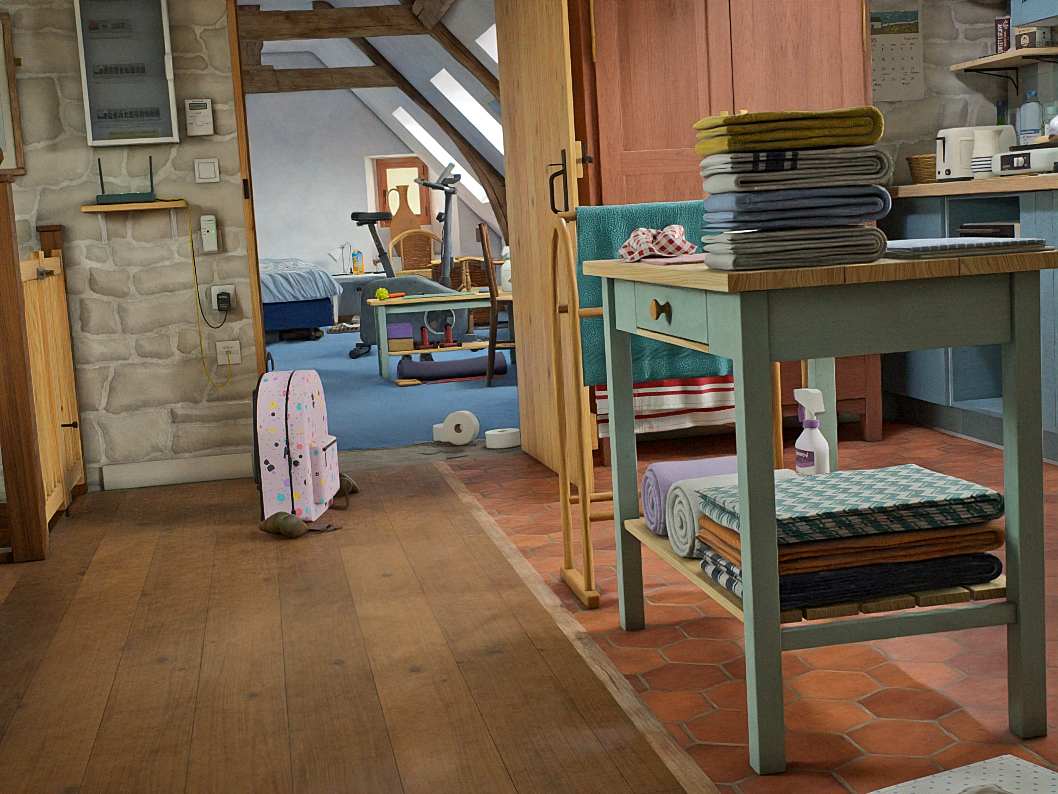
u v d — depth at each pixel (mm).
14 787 2327
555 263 3285
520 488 4632
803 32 4877
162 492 4953
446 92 9665
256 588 3535
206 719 2599
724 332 2227
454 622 3130
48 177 4912
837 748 2282
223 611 3338
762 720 2182
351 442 5843
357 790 2229
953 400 5034
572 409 4517
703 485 2591
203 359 4994
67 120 4903
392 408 6849
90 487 5056
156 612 3365
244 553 3931
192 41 4954
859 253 2156
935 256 2134
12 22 4834
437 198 13682
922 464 4628
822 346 2143
